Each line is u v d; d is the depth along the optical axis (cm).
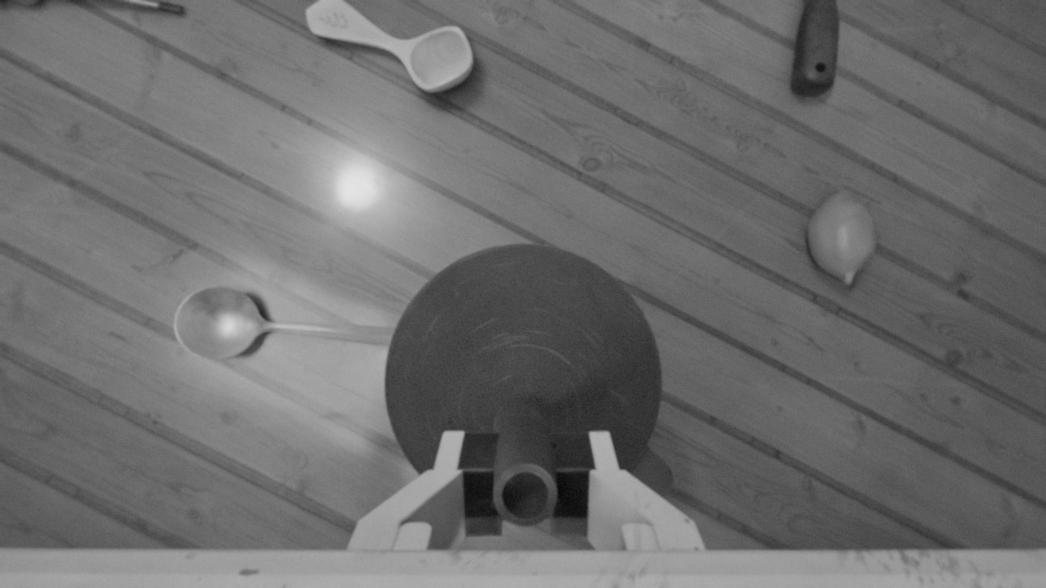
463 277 21.0
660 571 7.8
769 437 43.2
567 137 44.7
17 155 41.3
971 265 46.2
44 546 38.4
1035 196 47.4
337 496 40.3
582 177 44.4
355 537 9.4
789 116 46.4
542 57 45.3
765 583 7.5
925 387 44.7
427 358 19.4
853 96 47.1
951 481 43.9
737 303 44.2
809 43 44.4
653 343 21.9
